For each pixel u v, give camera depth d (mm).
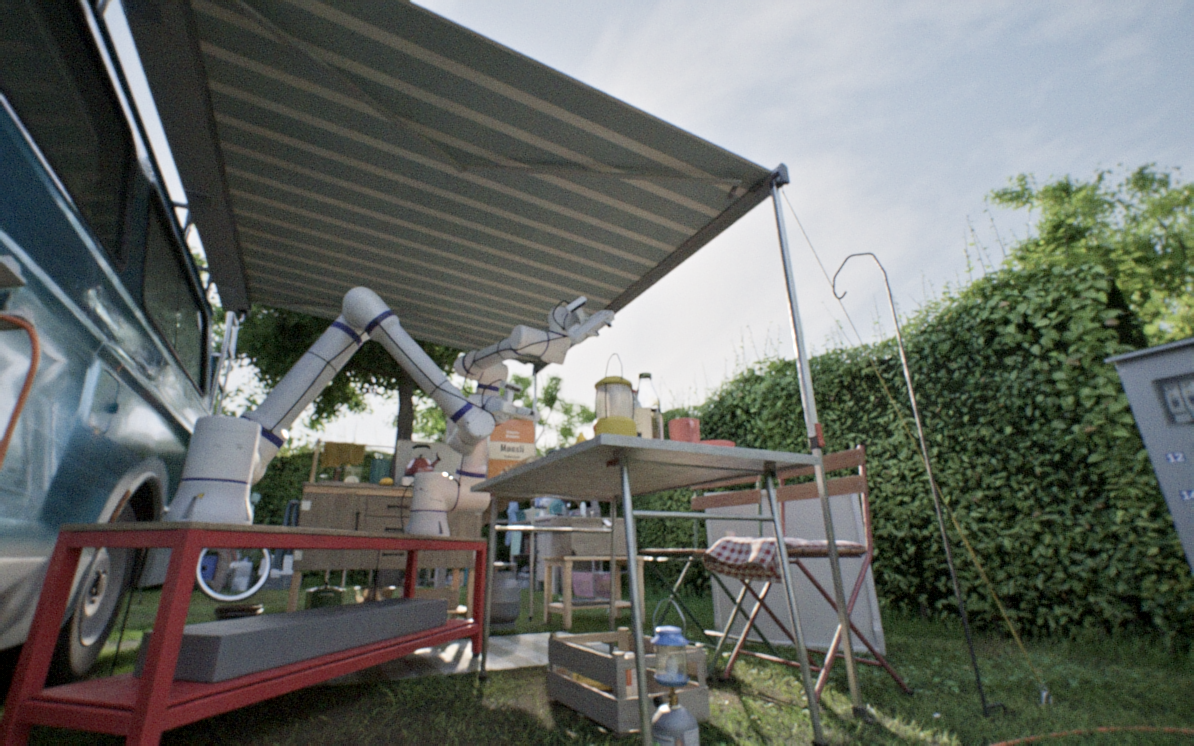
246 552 7048
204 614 3892
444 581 4593
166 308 2236
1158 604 2444
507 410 1767
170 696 1105
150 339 1912
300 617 1599
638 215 2365
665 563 5635
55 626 1176
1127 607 2433
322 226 2600
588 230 2492
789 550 1691
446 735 1312
